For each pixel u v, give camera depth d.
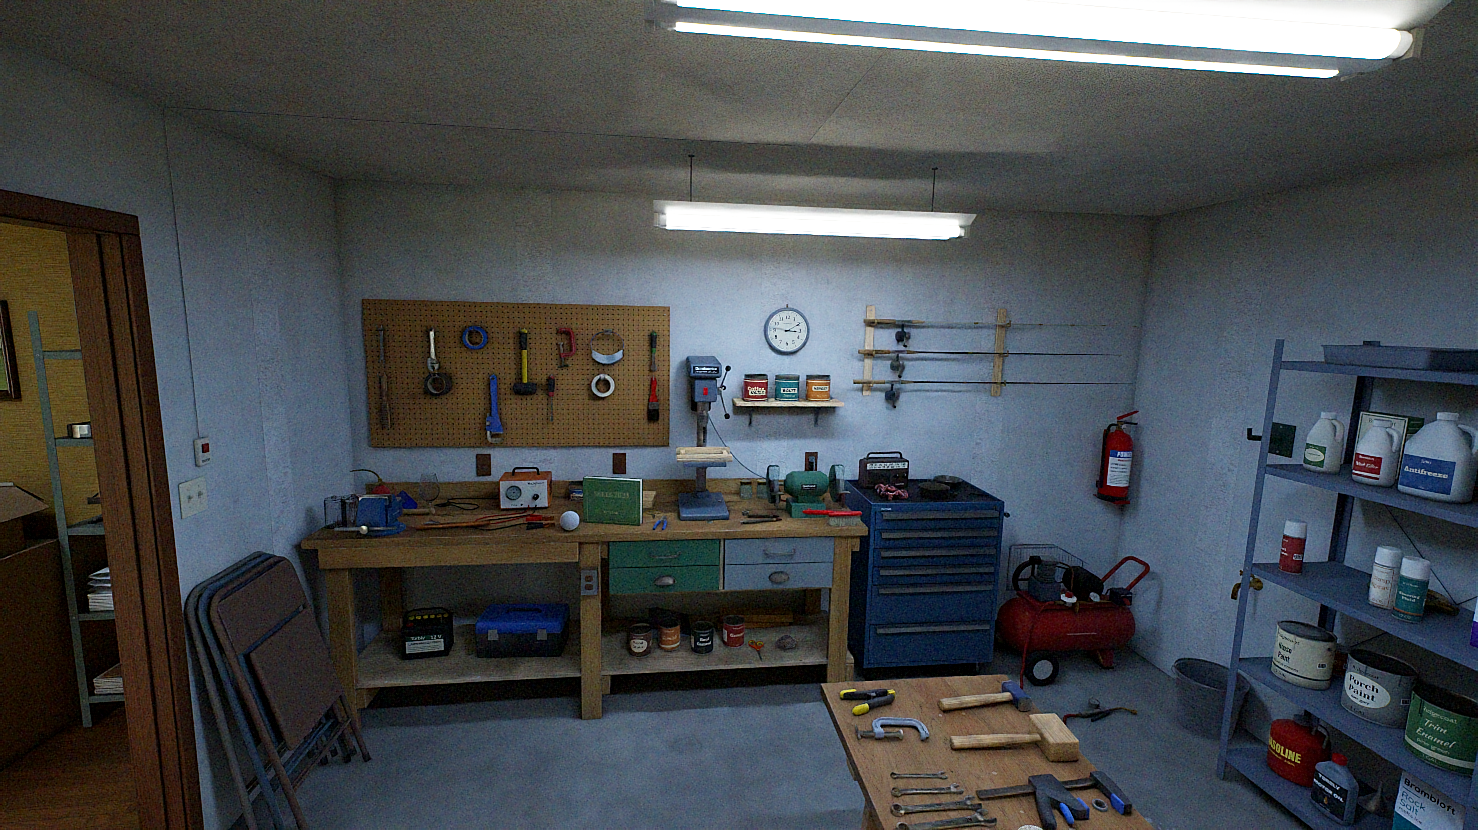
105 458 1.879
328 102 1.879
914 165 2.463
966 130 2.005
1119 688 3.257
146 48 1.527
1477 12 1.230
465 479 3.232
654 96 1.754
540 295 3.147
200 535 2.119
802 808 2.409
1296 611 2.724
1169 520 3.388
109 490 1.893
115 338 1.837
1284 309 2.777
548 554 2.732
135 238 1.842
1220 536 3.083
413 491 3.186
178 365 2.021
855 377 3.412
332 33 1.410
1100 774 1.540
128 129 1.837
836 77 1.589
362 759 2.629
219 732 2.133
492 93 1.762
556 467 3.280
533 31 1.371
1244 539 2.960
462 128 2.104
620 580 2.794
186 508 2.049
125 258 1.815
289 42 1.465
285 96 1.837
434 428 3.154
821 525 2.914
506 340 3.136
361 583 3.243
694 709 2.997
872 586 3.096
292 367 2.636
